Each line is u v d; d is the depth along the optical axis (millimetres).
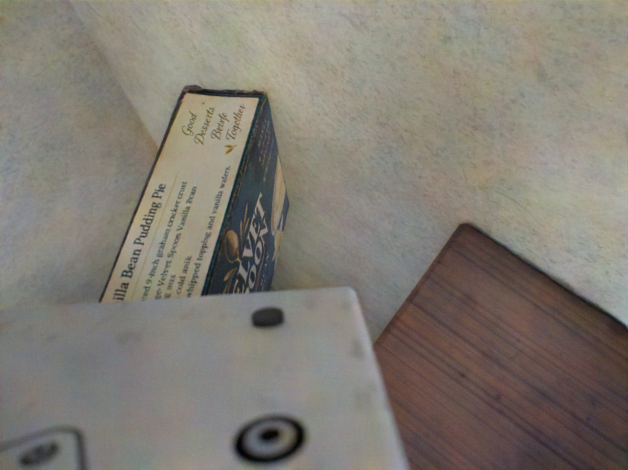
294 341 72
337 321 79
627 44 156
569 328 278
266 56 316
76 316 88
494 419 256
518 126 217
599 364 269
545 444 251
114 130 658
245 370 64
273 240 208
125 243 139
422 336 274
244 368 65
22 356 72
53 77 529
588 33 162
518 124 216
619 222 221
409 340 273
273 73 328
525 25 175
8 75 485
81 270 788
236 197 146
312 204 488
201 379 62
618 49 159
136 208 145
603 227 231
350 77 273
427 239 374
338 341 71
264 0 269
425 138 271
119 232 814
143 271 134
